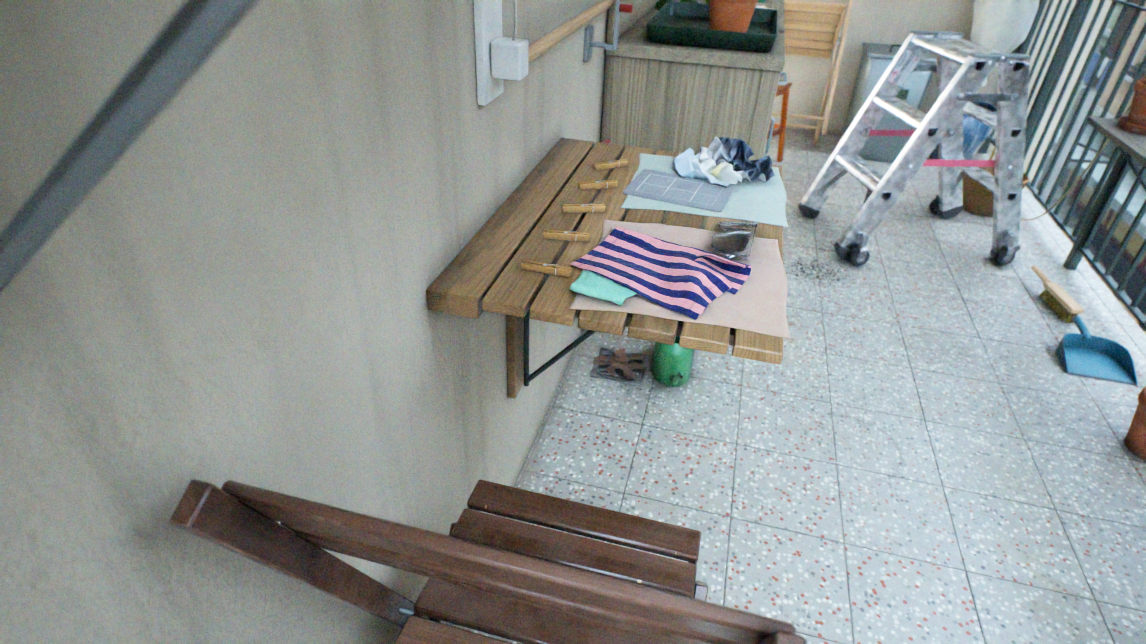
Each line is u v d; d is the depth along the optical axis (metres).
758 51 1.664
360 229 0.704
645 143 1.817
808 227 2.850
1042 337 2.199
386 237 0.762
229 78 0.489
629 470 1.636
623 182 1.235
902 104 2.554
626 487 1.589
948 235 2.833
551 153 1.350
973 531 1.516
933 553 1.461
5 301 0.361
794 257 2.613
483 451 1.286
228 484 0.497
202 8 0.193
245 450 0.582
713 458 1.679
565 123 1.455
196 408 0.515
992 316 2.297
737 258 1.000
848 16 3.469
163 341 0.472
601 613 0.524
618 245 1.005
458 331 1.040
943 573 1.419
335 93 0.619
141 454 0.471
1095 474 1.680
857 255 2.532
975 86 2.246
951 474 1.663
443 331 0.980
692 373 1.969
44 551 0.410
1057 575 1.425
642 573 0.872
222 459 0.555
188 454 0.516
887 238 2.787
